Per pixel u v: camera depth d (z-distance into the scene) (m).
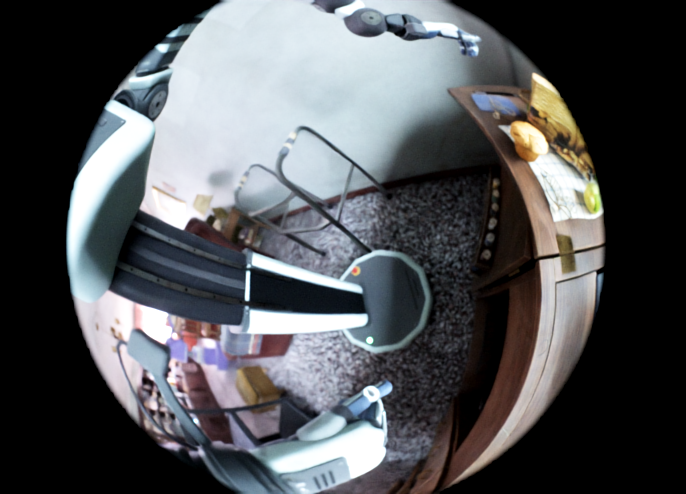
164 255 0.192
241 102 0.590
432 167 0.913
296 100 0.619
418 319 0.598
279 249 1.848
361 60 0.382
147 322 2.303
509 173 0.157
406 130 0.710
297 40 0.284
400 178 1.098
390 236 1.085
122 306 1.223
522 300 0.156
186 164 1.052
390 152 0.892
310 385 0.996
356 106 0.633
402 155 0.891
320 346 1.094
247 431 0.389
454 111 0.491
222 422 1.260
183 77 0.265
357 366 0.878
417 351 0.719
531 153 0.099
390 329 0.653
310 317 0.447
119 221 0.075
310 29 0.231
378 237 1.140
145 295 0.135
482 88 0.190
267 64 0.392
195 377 2.248
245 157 1.050
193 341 3.605
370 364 0.838
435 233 0.899
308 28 0.224
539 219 0.106
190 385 1.822
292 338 1.269
